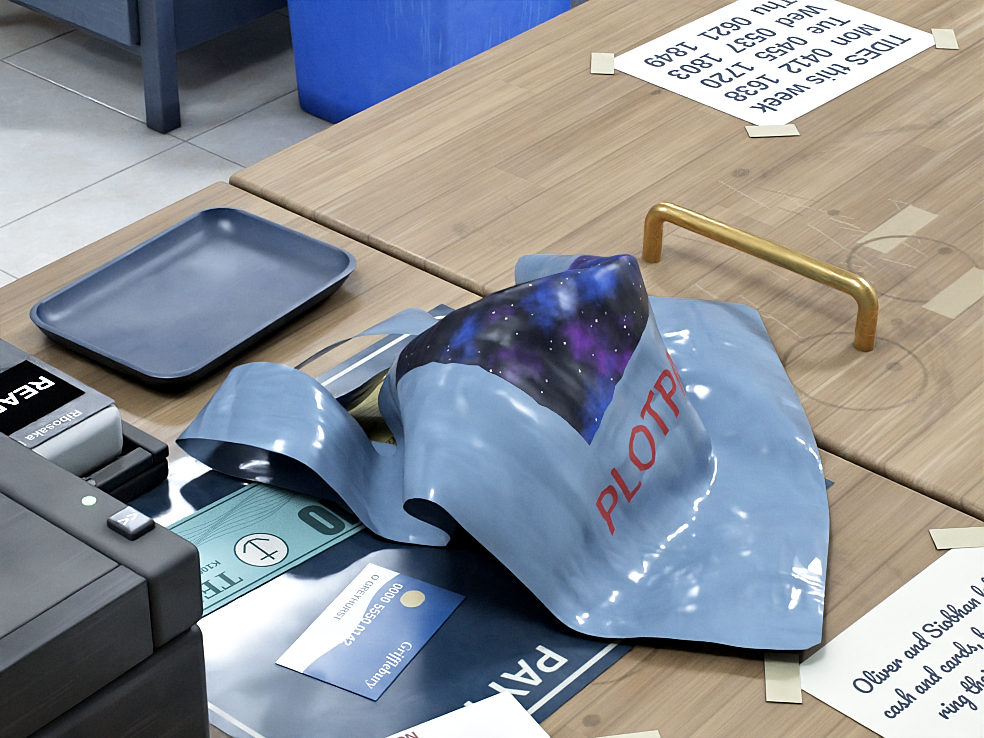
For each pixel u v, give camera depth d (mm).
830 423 1186
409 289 1297
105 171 3372
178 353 1227
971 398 1209
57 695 832
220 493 1123
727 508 1115
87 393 1113
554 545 1022
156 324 1253
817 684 1007
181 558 863
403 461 1135
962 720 988
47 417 1094
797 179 1421
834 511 1120
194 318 1259
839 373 1228
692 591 1040
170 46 3416
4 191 3313
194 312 1264
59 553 861
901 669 1016
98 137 3467
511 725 978
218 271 1304
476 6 3294
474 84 1532
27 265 3130
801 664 1018
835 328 1268
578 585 1037
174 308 1268
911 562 1085
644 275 1315
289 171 1420
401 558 1081
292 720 981
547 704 993
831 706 995
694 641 1032
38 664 817
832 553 1090
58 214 3256
